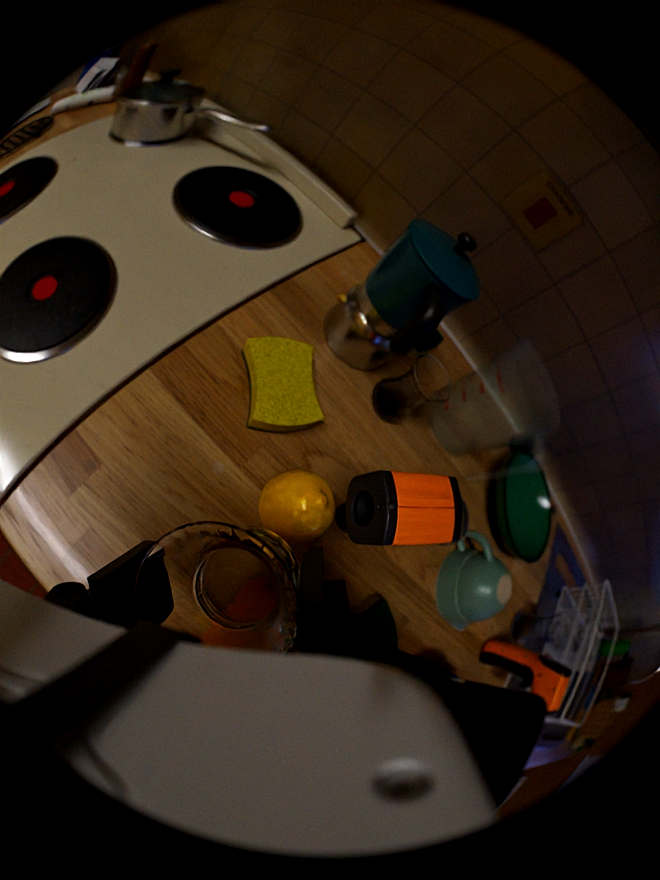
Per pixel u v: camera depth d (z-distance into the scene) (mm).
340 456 322
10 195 164
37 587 640
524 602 424
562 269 319
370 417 357
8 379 171
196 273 294
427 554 343
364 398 361
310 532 208
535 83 148
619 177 174
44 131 191
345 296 327
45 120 185
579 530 570
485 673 338
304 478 217
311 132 372
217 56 280
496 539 419
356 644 54
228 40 239
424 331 229
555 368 416
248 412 285
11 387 172
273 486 222
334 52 237
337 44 221
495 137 251
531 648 415
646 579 480
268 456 282
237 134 391
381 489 157
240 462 267
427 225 239
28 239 193
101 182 253
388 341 320
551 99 155
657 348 273
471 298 244
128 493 212
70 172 228
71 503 185
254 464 273
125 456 218
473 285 246
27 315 183
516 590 418
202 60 291
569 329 364
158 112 250
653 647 549
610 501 472
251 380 283
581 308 333
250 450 275
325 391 336
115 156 270
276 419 266
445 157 310
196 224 305
